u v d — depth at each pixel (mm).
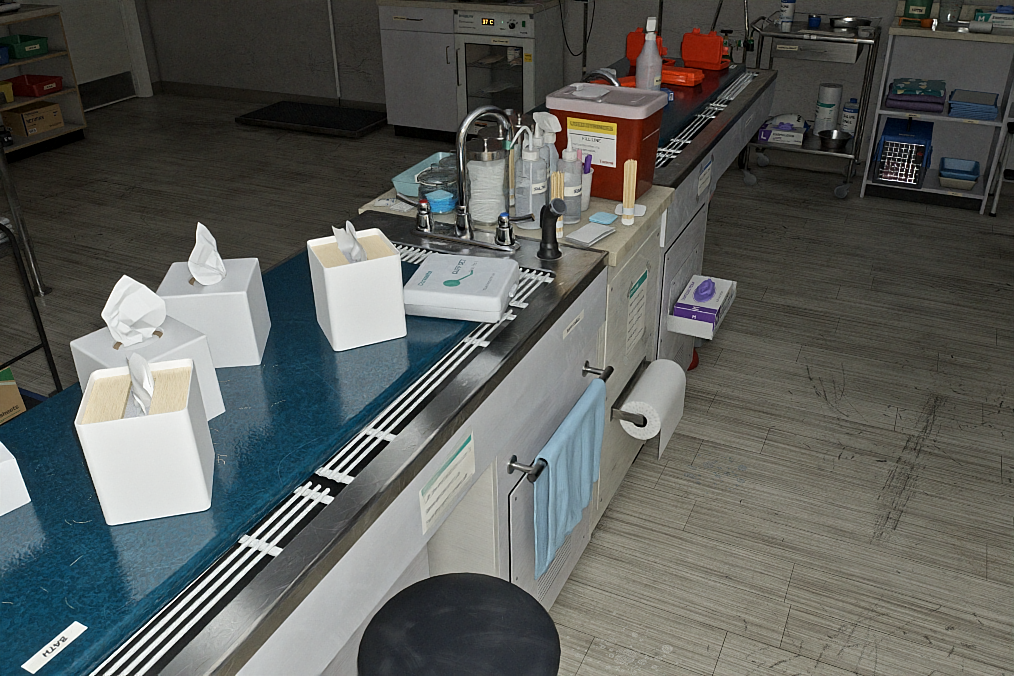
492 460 1494
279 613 987
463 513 1619
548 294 1680
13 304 3733
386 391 1333
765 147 4730
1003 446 2709
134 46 6887
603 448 2169
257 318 1417
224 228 4466
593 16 5321
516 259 1829
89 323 3562
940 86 4408
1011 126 4417
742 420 2868
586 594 2202
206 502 1087
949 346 3269
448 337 1480
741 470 2635
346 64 6295
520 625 1406
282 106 6477
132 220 4598
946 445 2721
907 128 4527
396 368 1390
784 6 4668
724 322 3470
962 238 4187
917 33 4205
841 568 2261
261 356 1422
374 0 5954
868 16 4590
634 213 2040
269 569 1038
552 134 2051
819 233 4267
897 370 3124
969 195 4456
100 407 1045
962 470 2608
